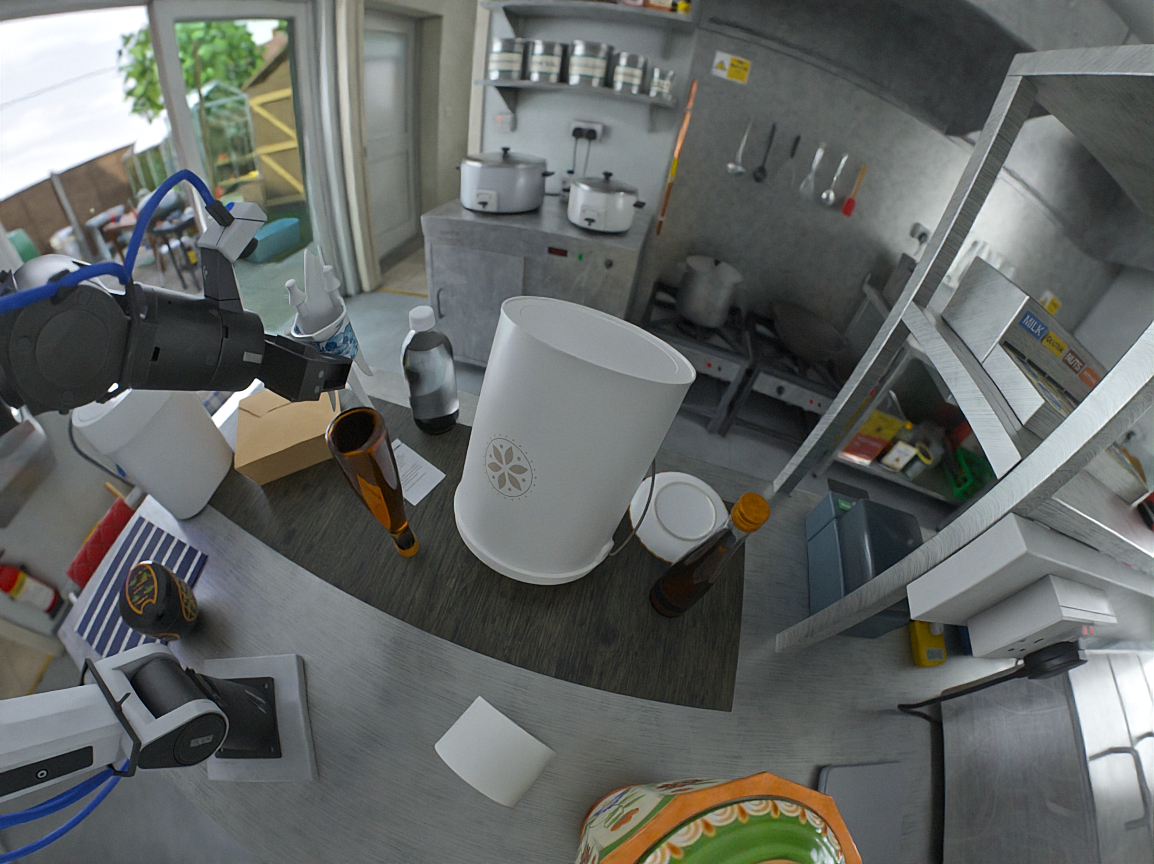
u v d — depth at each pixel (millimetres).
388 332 2155
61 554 626
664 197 1621
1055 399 169
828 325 1692
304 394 198
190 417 350
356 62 1283
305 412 456
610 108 1352
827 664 391
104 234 2905
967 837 169
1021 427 180
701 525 496
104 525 315
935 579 205
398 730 297
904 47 702
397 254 2896
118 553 300
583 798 280
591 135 1428
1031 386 175
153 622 220
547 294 1545
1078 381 188
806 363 1701
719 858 110
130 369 100
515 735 253
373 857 199
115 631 238
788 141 1239
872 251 1447
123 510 349
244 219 145
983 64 547
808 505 562
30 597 436
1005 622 161
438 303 1627
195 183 109
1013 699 219
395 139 2288
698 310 1624
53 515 599
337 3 958
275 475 447
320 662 322
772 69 1023
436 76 2078
